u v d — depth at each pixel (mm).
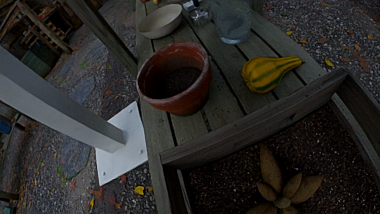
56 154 969
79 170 790
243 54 375
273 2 879
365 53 464
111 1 3098
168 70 366
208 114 324
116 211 590
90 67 1429
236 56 371
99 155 767
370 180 116
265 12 862
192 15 480
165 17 584
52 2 2536
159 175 173
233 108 309
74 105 517
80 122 507
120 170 671
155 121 367
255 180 196
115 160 710
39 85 377
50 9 2537
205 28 478
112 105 950
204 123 317
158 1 748
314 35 640
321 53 580
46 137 1181
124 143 735
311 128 192
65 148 949
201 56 296
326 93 160
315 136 186
